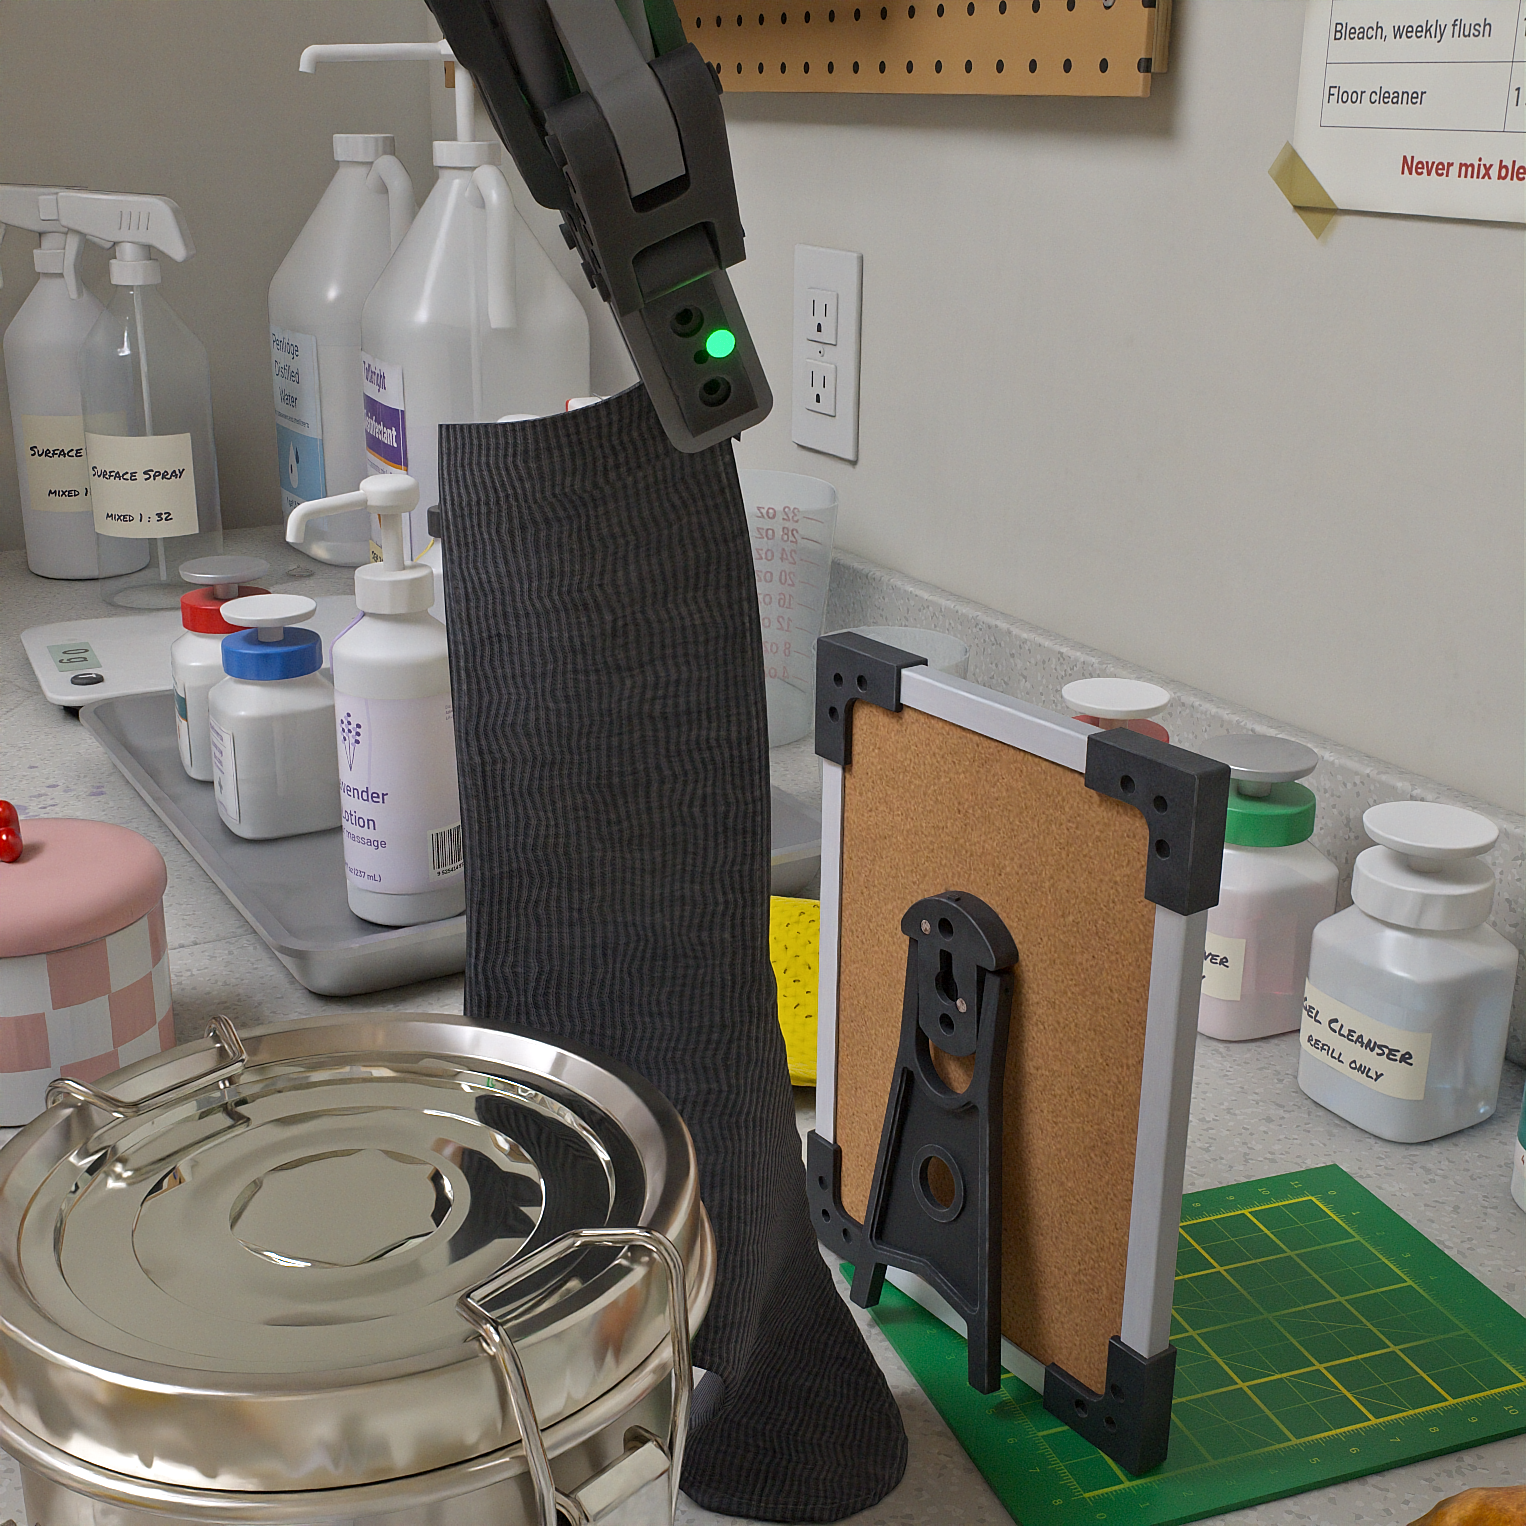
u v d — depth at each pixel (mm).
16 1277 327
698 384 368
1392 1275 593
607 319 1371
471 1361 301
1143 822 463
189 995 773
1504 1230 621
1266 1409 532
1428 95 712
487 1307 327
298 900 856
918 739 526
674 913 425
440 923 768
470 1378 301
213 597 992
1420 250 730
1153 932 467
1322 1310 575
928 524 1051
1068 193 906
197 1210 355
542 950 428
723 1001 434
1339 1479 507
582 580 398
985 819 510
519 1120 386
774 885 855
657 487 392
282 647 905
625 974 429
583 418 384
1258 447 821
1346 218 759
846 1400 525
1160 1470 508
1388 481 761
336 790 928
